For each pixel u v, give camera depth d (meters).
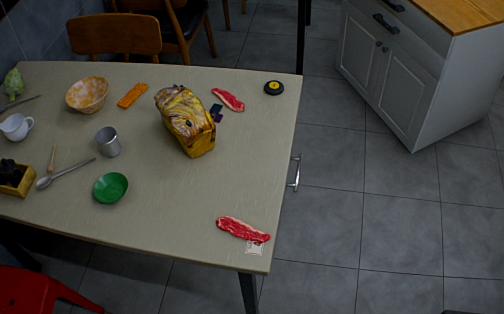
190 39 2.146
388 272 1.674
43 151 1.218
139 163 1.167
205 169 1.141
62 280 1.716
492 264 1.636
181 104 1.100
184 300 1.654
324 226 1.835
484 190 1.885
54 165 1.180
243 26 2.809
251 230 1.009
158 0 1.854
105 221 1.053
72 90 1.305
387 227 1.808
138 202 1.086
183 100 1.115
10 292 1.219
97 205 1.085
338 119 2.224
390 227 1.807
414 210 1.851
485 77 1.823
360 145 2.107
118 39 1.661
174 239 1.014
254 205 1.063
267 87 1.309
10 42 1.473
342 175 1.999
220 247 0.995
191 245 1.002
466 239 1.730
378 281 1.653
